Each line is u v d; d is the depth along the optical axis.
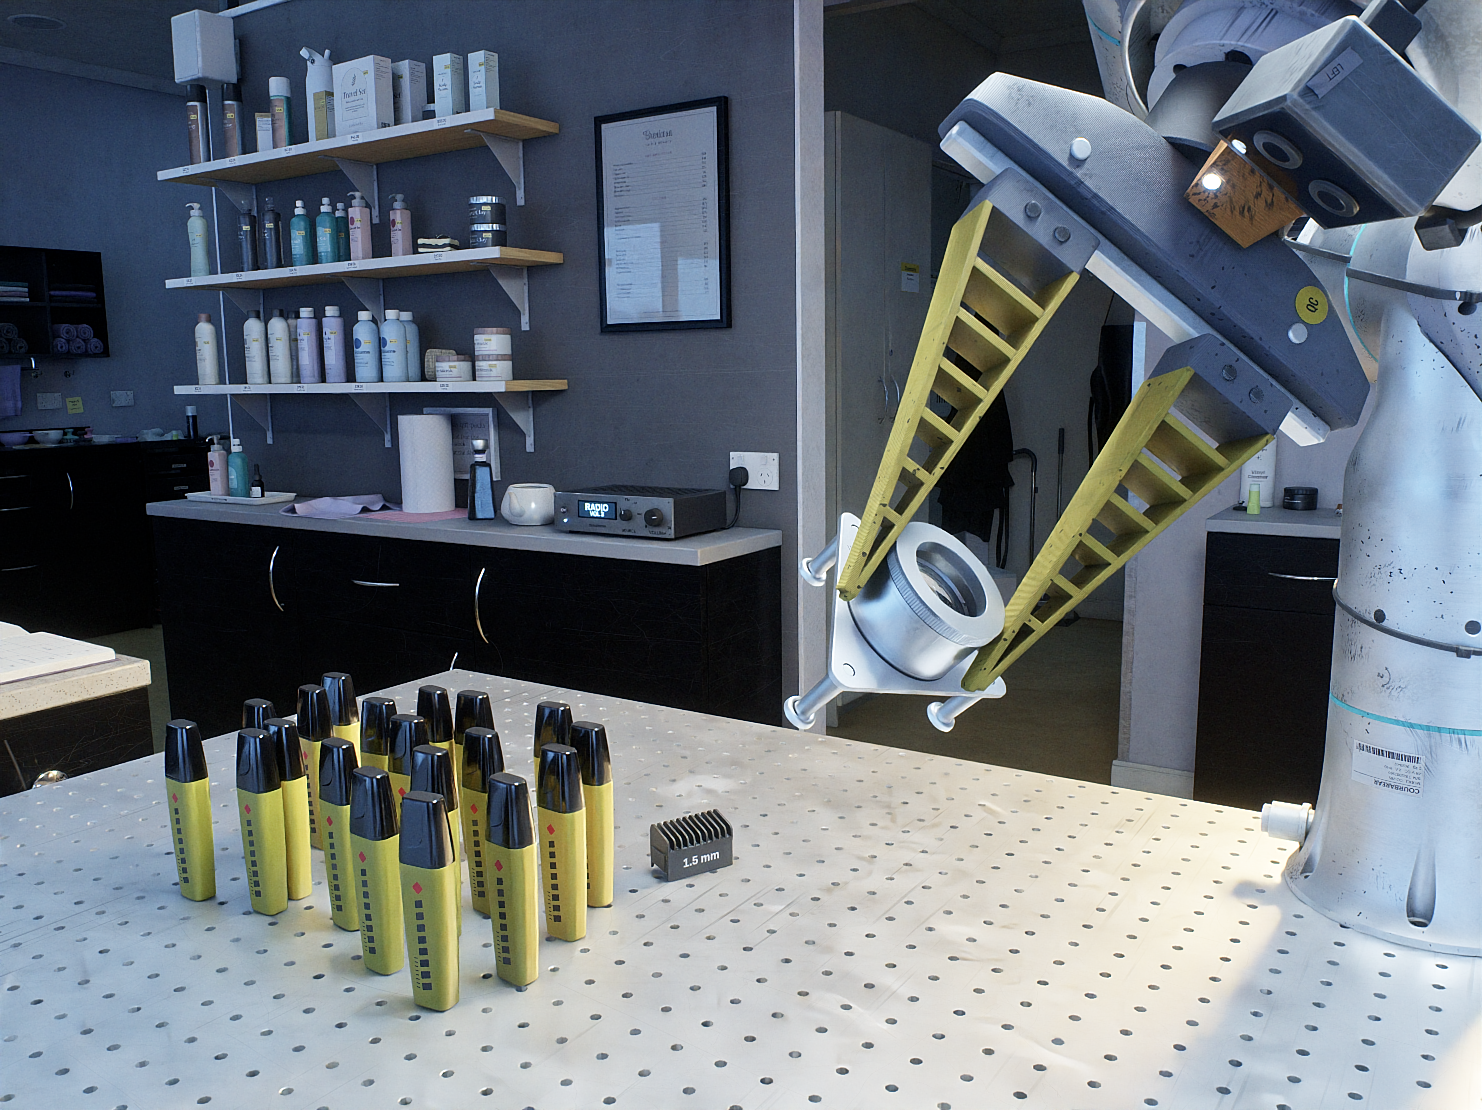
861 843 0.801
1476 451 0.608
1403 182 0.256
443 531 2.536
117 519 5.475
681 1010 0.593
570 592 2.381
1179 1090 0.519
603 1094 0.524
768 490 2.437
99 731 1.334
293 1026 0.581
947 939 0.664
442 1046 0.563
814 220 2.356
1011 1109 0.508
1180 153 0.319
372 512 2.843
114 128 5.738
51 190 5.509
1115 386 5.394
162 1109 0.513
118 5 4.705
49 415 5.587
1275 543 2.681
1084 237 0.314
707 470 2.512
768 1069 0.541
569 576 2.376
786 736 1.039
